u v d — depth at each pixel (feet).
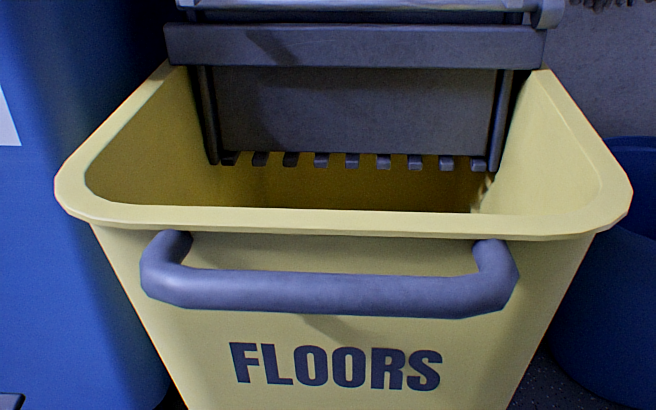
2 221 1.347
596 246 1.678
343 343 0.989
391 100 1.418
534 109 1.258
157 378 1.735
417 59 1.304
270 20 1.330
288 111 1.452
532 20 1.267
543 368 2.059
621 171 0.908
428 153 1.492
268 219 0.803
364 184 2.197
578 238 0.779
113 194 1.024
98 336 1.543
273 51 1.316
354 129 1.468
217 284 0.675
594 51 2.069
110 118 1.103
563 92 1.191
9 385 1.684
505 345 0.972
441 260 0.847
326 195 2.229
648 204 2.120
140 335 1.614
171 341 1.027
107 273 1.451
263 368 1.052
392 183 2.188
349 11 1.307
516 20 1.281
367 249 0.842
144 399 1.717
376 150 1.497
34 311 1.506
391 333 0.963
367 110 1.437
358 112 1.441
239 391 1.105
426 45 1.285
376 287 0.665
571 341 1.941
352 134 1.476
